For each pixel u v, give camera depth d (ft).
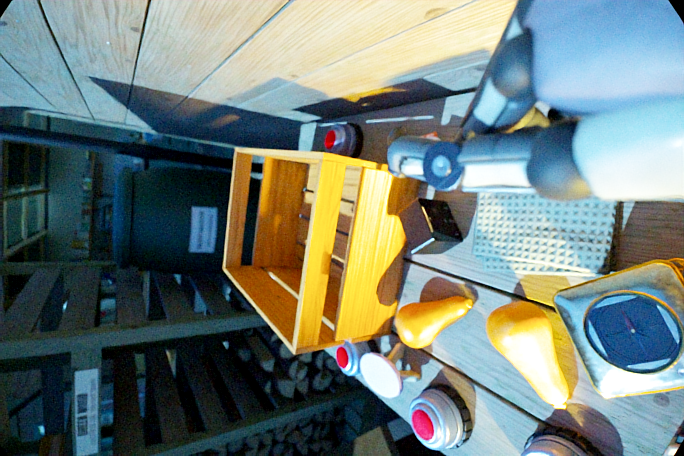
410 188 1.772
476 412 1.495
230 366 5.783
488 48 1.205
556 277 1.245
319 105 2.396
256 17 1.196
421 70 1.494
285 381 4.878
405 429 3.807
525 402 1.321
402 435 3.740
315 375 5.194
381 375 1.756
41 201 16.150
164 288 4.771
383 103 2.117
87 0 1.192
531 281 1.319
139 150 5.033
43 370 5.232
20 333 3.054
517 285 1.365
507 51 0.226
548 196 0.245
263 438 5.033
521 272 1.326
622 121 0.186
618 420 1.072
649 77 0.166
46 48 1.780
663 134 0.171
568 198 0.237
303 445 5.539
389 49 1.321
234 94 2.344
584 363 0.862
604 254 1.077
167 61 1.804
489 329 1.253
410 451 4.478
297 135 3.957
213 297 4.682
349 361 1.993
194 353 6.040
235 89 2.207
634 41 0.165
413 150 0.330
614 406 1.083
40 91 3.056
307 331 1.604
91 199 16.283
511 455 1.357
